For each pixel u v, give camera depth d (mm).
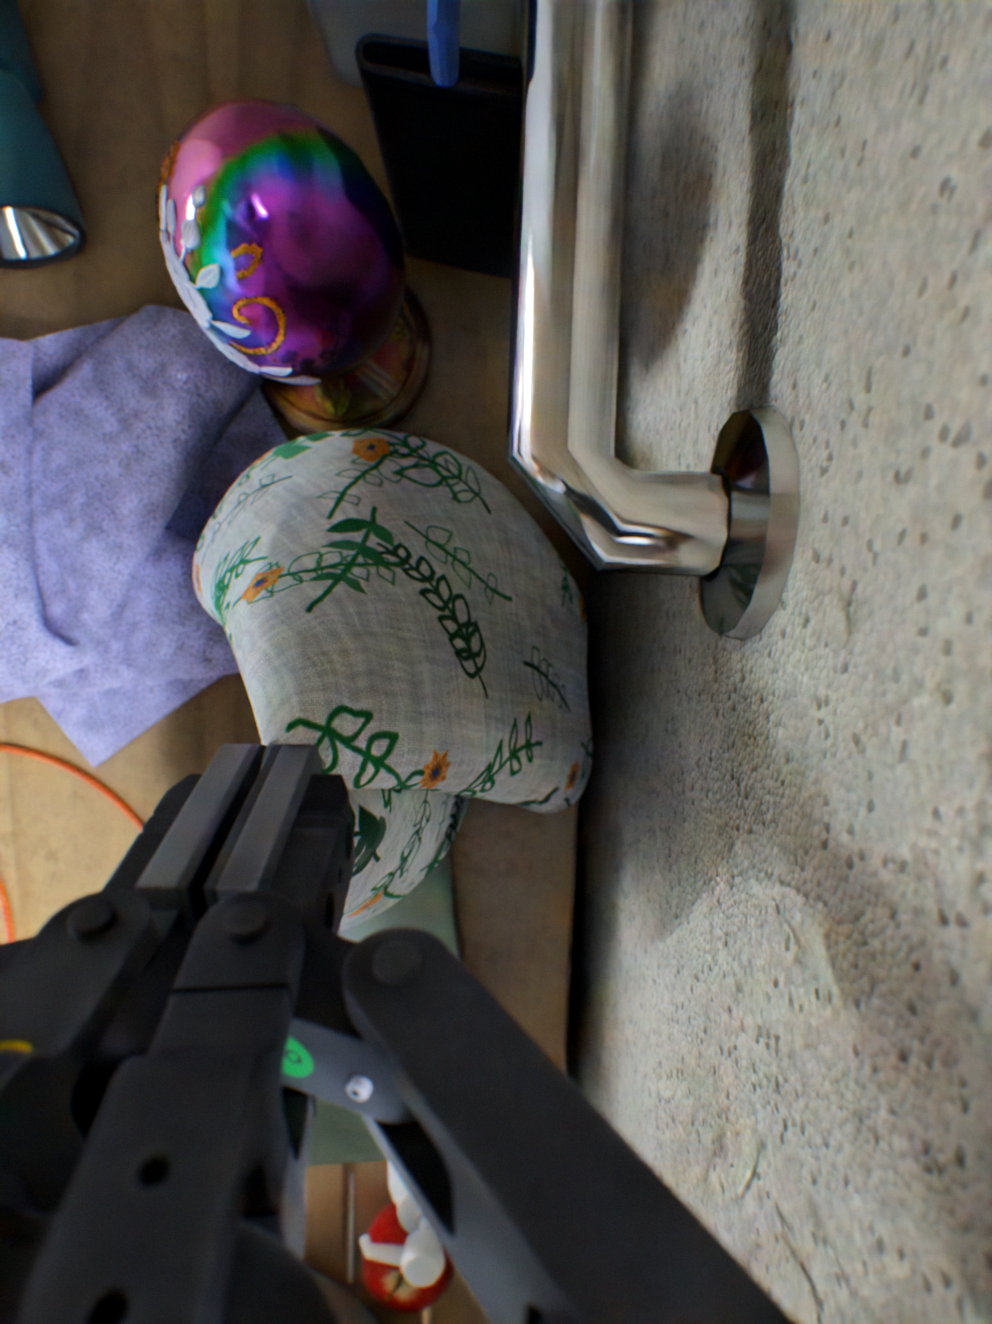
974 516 79
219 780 110
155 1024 86
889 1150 90
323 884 97
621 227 139
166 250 189
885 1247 90
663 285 229
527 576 243
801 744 121
